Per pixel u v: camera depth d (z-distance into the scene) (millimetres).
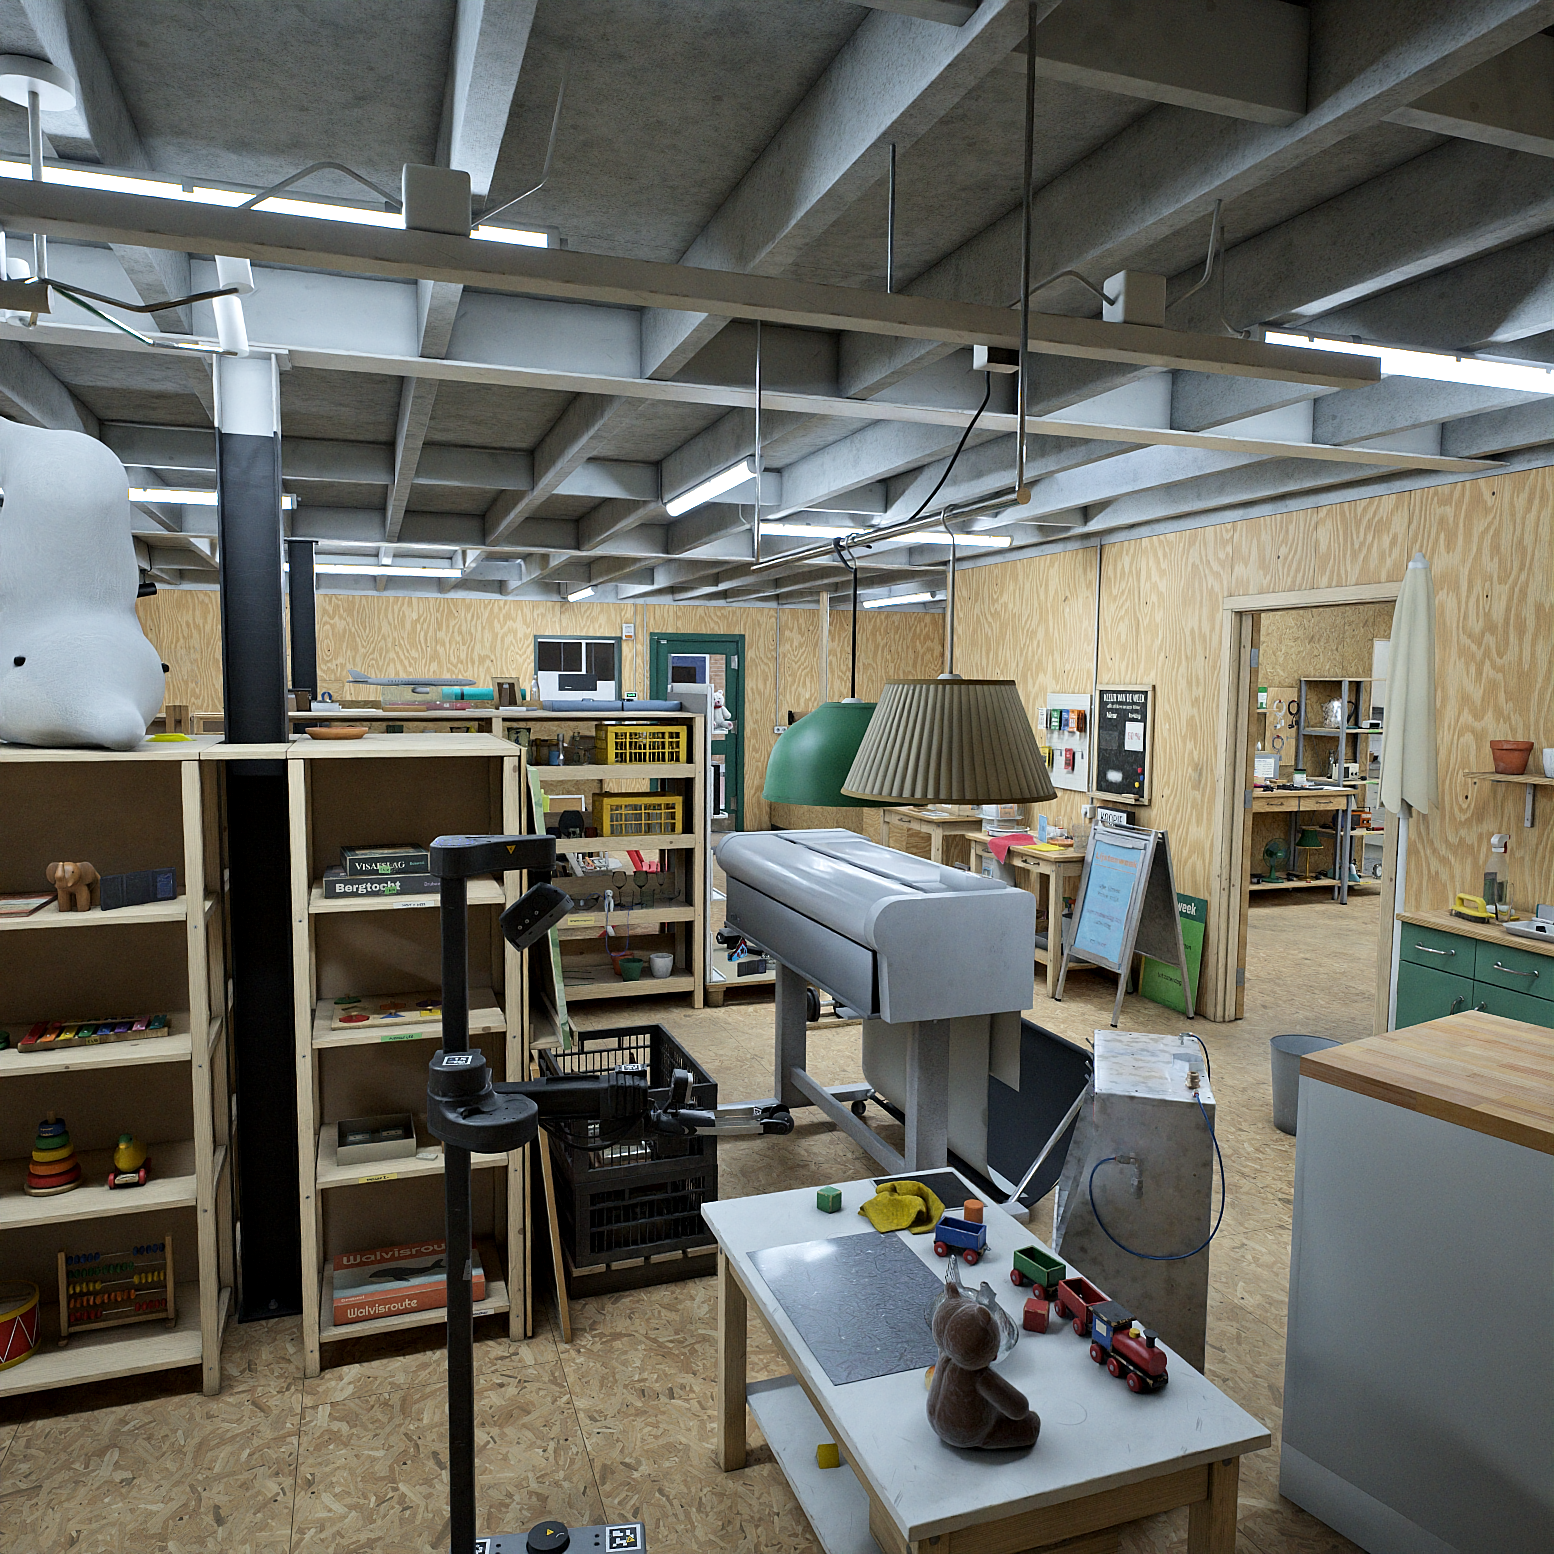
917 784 1509
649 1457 2500
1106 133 2142
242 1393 2709
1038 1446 1694
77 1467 2452
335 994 3080
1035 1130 3797
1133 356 1900
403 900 2759
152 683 2688
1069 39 1578
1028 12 1397
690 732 6081
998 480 4831
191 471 5804
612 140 2187
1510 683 4242
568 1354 2877
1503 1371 2019
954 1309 1690
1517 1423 2002
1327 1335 2300
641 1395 2715
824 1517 2103
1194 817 5872
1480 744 4361
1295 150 1771
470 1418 1903
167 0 1745
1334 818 9120
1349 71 1643
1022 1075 3965
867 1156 4089
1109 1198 2401
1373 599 4800
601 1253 3124
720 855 4292
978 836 6833
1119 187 2140
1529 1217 1973
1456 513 4436
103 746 2657
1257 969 6812
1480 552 4345
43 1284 2906
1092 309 3154
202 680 10800
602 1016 5749
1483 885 4193
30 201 1359
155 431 4691
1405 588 4324
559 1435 2569
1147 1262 2392
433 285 2420
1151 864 5624
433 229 1512
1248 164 1831
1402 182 2255
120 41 1860
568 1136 3154
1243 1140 4262
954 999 3139
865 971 3147
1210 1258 3386
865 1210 2400
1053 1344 1955
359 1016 2876
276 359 2900
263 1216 3075
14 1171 2783
